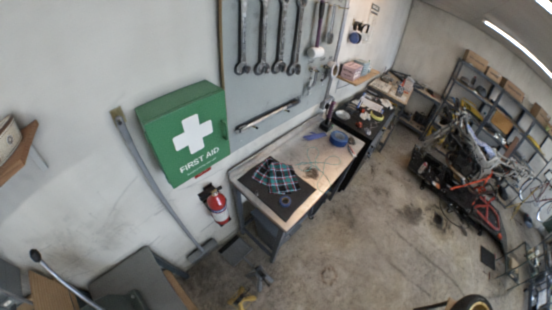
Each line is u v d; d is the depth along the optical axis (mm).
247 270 1439
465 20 1615
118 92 423
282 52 764
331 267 1485
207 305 1176
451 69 2334
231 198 1271
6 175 118
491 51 1503
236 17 537
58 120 300
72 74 284
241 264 1473
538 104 913
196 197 976
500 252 1246
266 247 1607
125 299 528
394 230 1746
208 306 1171
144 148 593
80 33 247
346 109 1730
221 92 577
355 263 1505
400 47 2919
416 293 1206
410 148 2830
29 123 221
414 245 1595
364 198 2053
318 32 831
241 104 811
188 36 494
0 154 113
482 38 1536
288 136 1336
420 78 2929
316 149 1318
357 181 2235
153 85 503
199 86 596
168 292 672
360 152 1581
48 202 332
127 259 737
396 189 2166
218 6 495
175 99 529
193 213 1029
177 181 635
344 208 1949
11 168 129
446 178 2012
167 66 503
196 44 532
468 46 1843
